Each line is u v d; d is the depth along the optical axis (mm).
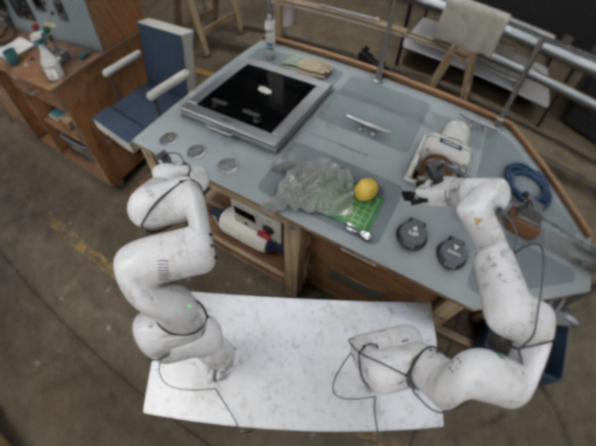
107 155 1949
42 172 2289
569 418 1364
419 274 1011
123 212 2086
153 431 1369
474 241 694
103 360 1551
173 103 1672
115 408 1414
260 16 3775
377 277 1311
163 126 1381
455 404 444
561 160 2492
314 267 1547
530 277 1001
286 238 1288
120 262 503
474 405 1451
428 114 1464
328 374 957
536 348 458
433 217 1135
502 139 1394
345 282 1482
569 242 1076
